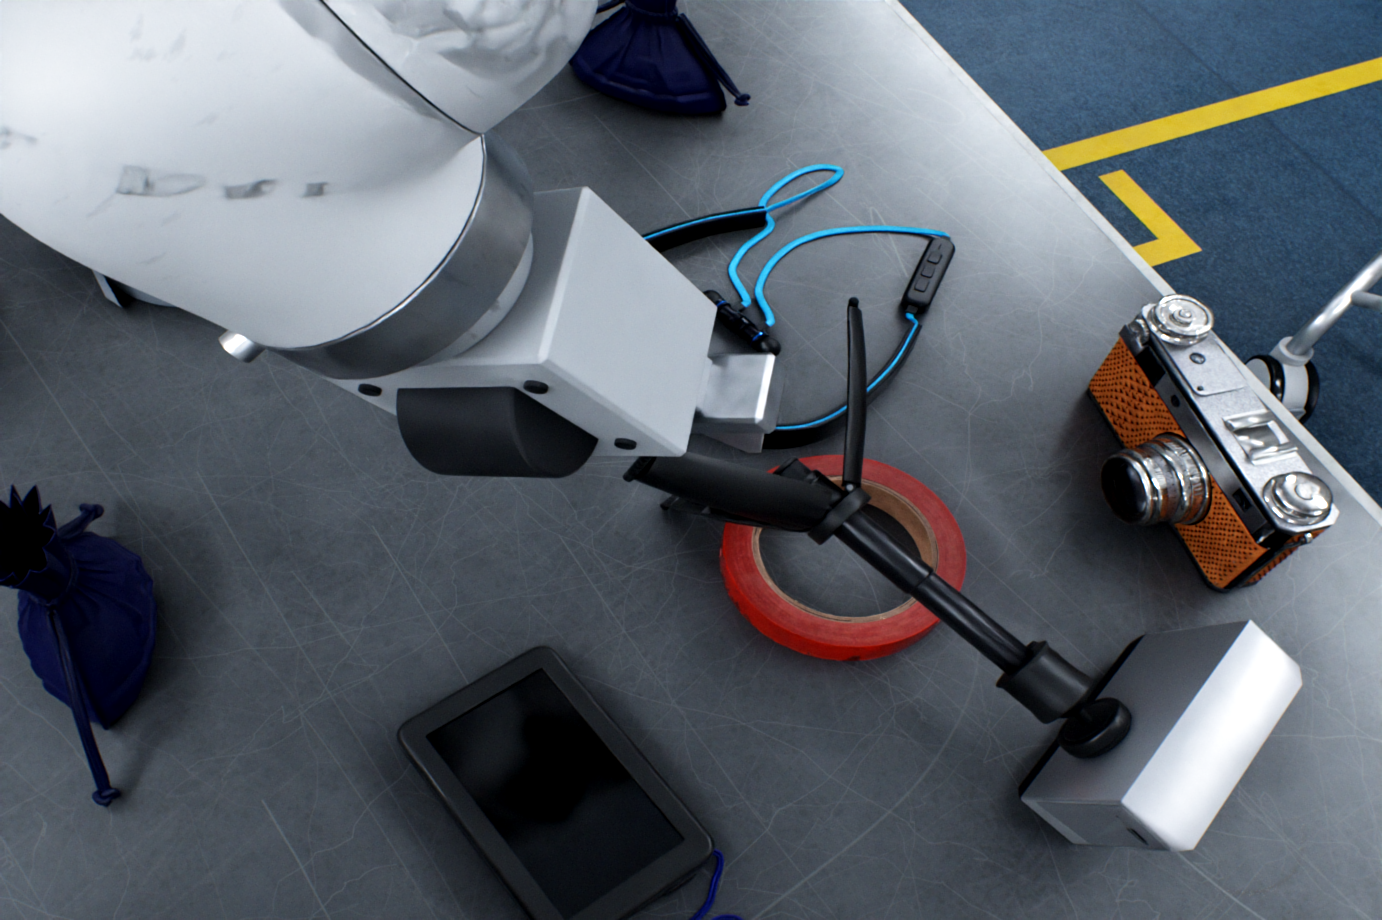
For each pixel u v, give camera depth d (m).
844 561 0.571
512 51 0.226
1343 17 2.212
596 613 0.548
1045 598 0.566
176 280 0.240
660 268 0.334
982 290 0.671
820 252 0.679
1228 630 0.492
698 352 0.353
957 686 0.539
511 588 0.552
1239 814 0.515
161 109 0.209
